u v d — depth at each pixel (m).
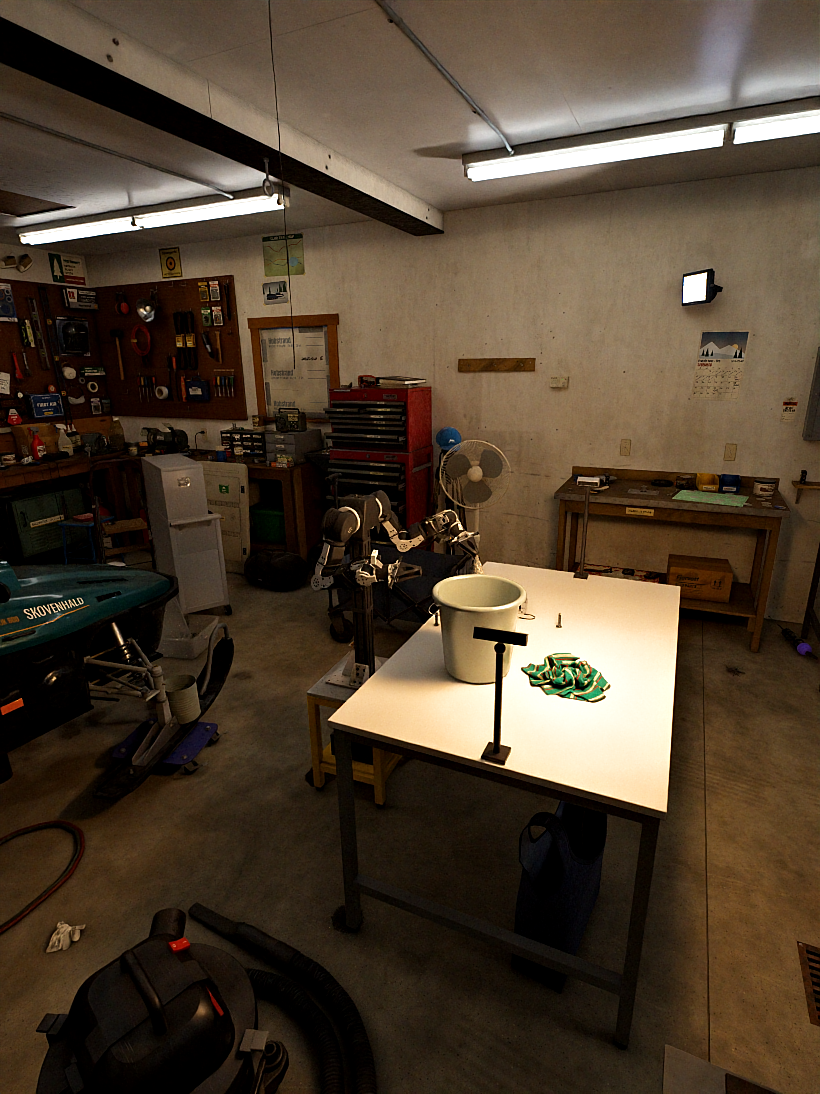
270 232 4.730
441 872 2.068
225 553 4.998
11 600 2.218
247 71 2.095
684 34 1.895
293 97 2.308
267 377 5.170
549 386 4.176
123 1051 1.056
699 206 3.517
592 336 3.966
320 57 2.006
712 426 3.818
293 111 2.438
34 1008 1.649
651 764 1.422
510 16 1.781
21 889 2.024
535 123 2.602
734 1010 1.617
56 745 2.788
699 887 1.993
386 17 1.776
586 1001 1.646
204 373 5.403
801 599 3.887
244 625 4.026
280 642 3.775
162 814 2.352
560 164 2.830
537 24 1.826
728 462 3.839
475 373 4.373
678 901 1.944
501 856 2.130
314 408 5.058
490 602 1.920
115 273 5.541
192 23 1.792
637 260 3.731
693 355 3.750
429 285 4.330
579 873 1.590
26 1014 1.634
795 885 1.995
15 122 2.502
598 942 1.812
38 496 4.900
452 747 1.496
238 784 2.513
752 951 1.777
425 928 1.865
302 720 2.953
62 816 2.349
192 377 5.421
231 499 4.864
